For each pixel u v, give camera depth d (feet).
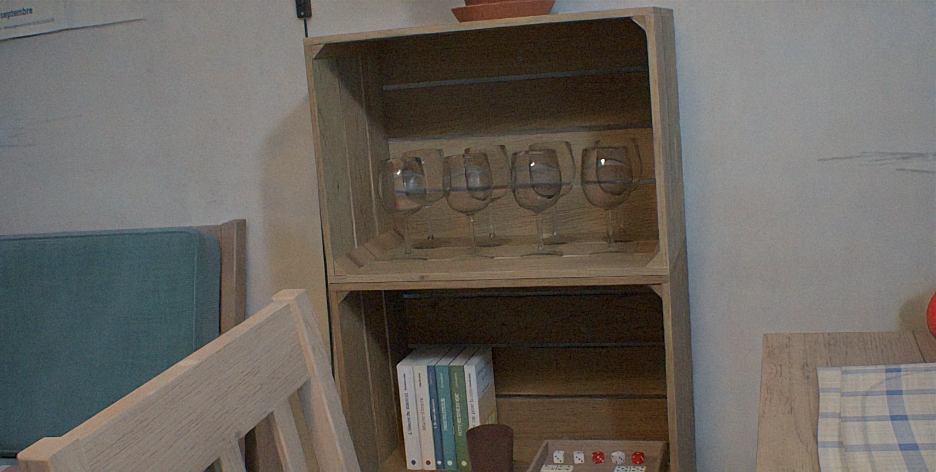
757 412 5.844
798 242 5.612
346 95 5.512
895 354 3.110
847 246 5.546
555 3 5.719
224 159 6.426
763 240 5.660
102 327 6.053
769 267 5.678
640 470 5.492
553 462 5.777
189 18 6.313
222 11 6.248
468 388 5.728
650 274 4.870
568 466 5.634
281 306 3.174
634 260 5.040
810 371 3.037
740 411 5.869
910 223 5.435
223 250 6.256
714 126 5.617
